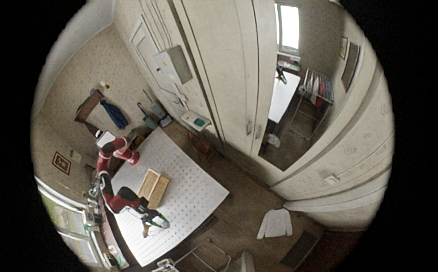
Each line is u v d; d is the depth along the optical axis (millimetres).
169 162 1032
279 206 1149
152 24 451
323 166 370
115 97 1649
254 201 1304
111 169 2132
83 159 1248
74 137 1070
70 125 922
